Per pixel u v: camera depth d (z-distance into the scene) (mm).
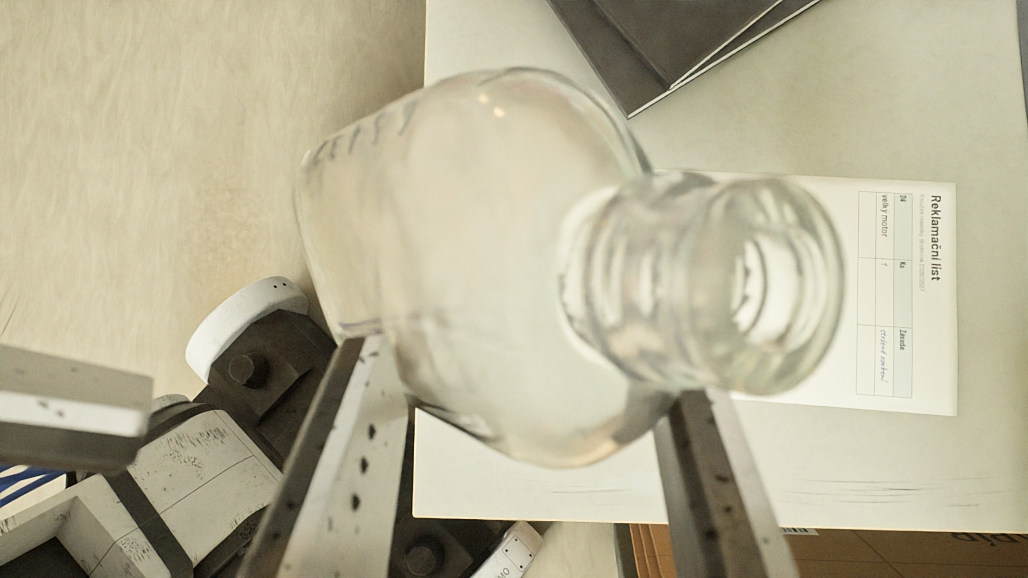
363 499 105
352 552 98
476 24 510
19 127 1348
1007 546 785
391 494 120
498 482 464
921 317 451
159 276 1277
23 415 82
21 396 82
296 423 1019
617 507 454
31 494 1245
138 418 89
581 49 484
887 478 441
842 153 471
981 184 459
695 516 84
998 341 445
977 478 435
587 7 484
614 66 476
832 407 450
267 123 1298
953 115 467
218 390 1044
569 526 1147
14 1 1387
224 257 1270
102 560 543
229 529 579
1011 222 454
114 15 1361
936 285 453
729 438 93
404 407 134
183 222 1287
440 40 511
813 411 450
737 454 90
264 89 1308
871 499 440
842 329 455
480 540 969
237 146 1297
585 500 457
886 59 477
